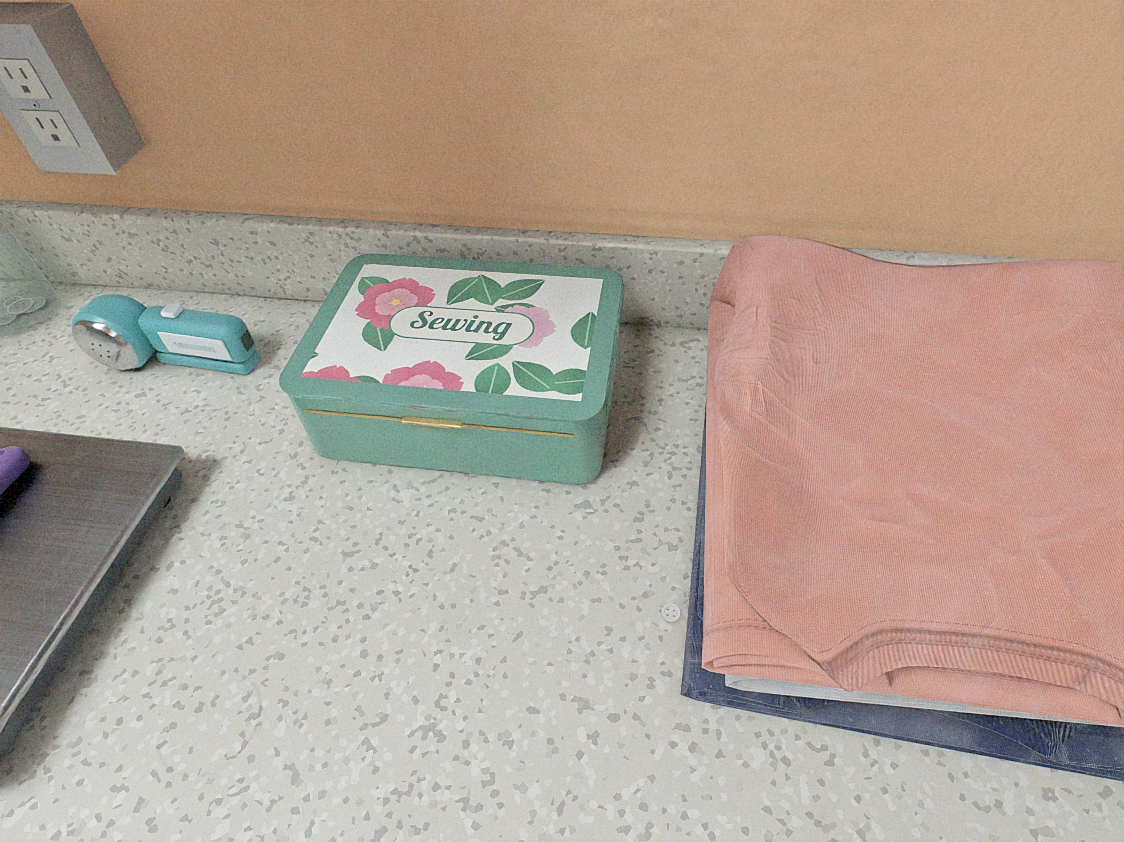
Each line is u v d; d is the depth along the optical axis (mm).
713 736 406
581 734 409
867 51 465
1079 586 376
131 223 653
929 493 416
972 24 444
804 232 574
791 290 487
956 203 535
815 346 490
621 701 421
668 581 474
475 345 518
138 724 422
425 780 395
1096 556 384
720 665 358
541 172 569
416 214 619
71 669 447
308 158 593
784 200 555
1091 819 371
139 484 496
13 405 611
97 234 671
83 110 540
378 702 426
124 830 384
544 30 486
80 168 577
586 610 462
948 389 470
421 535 506
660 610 460
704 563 405
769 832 372
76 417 598
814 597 371
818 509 408
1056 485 414
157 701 431
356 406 489
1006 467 426
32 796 397
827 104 494
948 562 391
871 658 353
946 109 485
